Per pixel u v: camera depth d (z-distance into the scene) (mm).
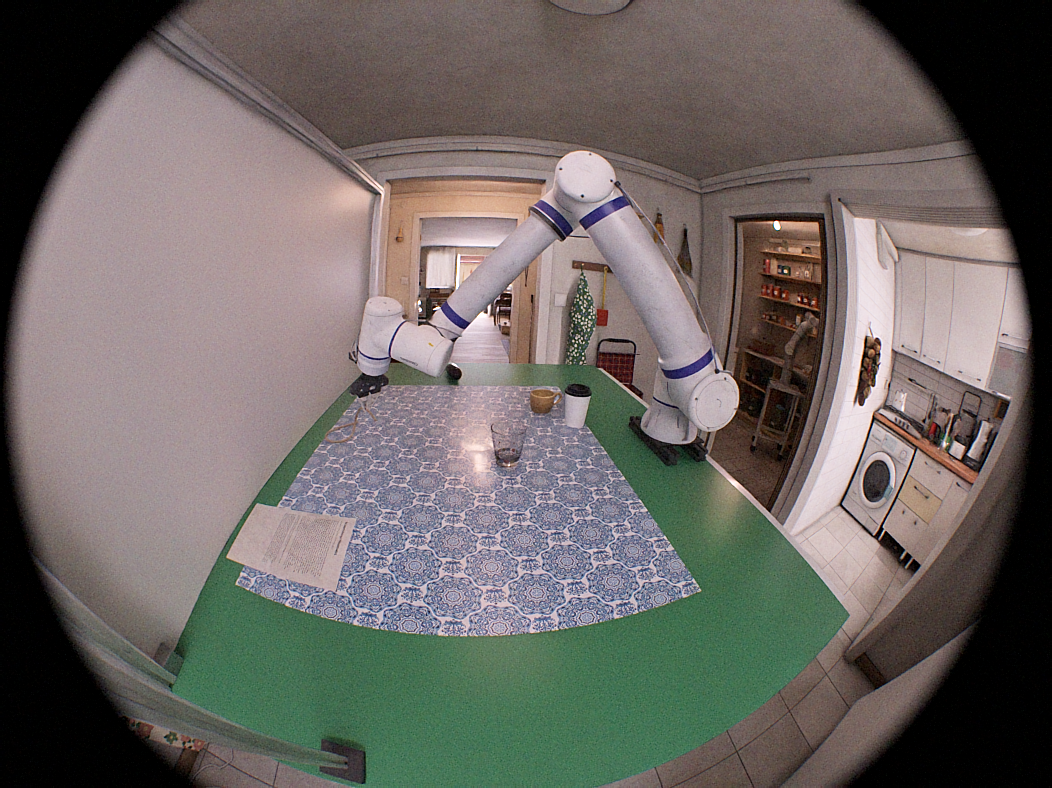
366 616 378
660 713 212
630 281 679
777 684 164
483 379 1583
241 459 536
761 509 648
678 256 2219
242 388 560
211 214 310
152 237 155
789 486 1346
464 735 199
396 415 1129
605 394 1472
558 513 694
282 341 761
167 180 132
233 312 495
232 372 514
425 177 1894
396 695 247
